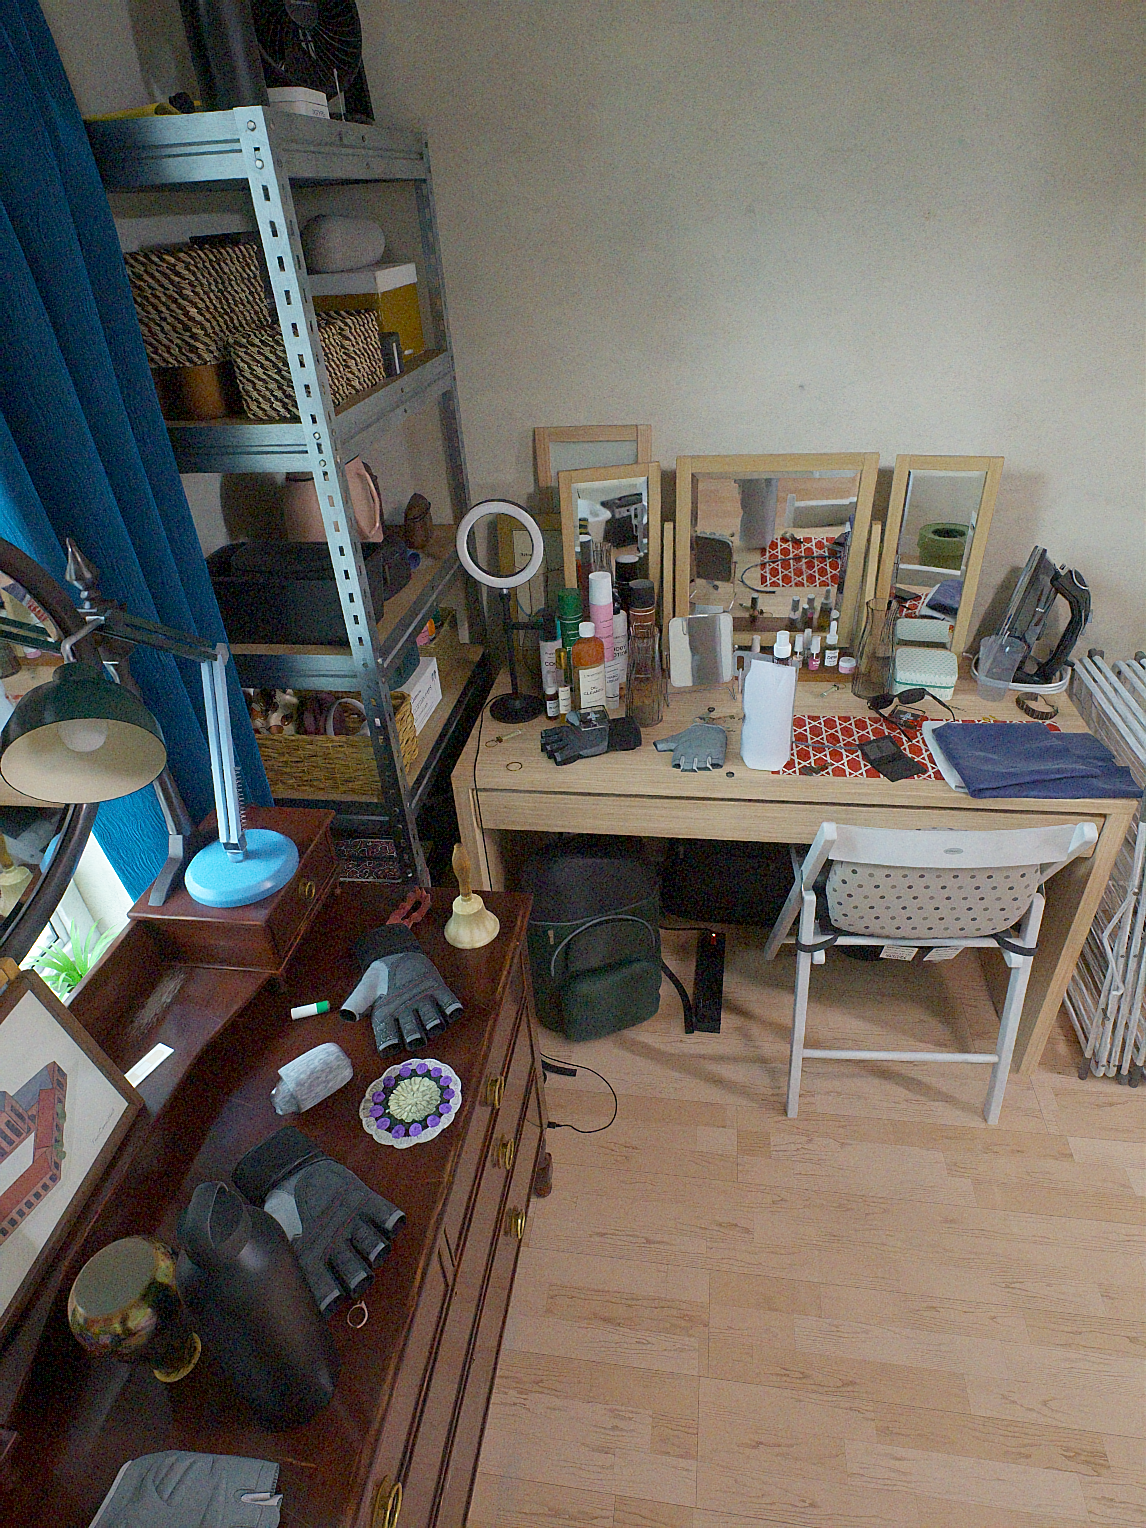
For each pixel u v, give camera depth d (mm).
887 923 1613
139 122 1052
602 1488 1356
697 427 1817
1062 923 1717
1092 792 1512
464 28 1506
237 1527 707
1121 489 1765
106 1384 814
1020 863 1479
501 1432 1425
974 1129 1828
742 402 1777
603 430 1832
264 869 1160
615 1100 1930
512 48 1512
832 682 1920
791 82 1483
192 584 1327
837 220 1582
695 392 1780
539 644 1843
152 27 1412
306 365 1182
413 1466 907
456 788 1706
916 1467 1357
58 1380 819
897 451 1786
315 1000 1196
